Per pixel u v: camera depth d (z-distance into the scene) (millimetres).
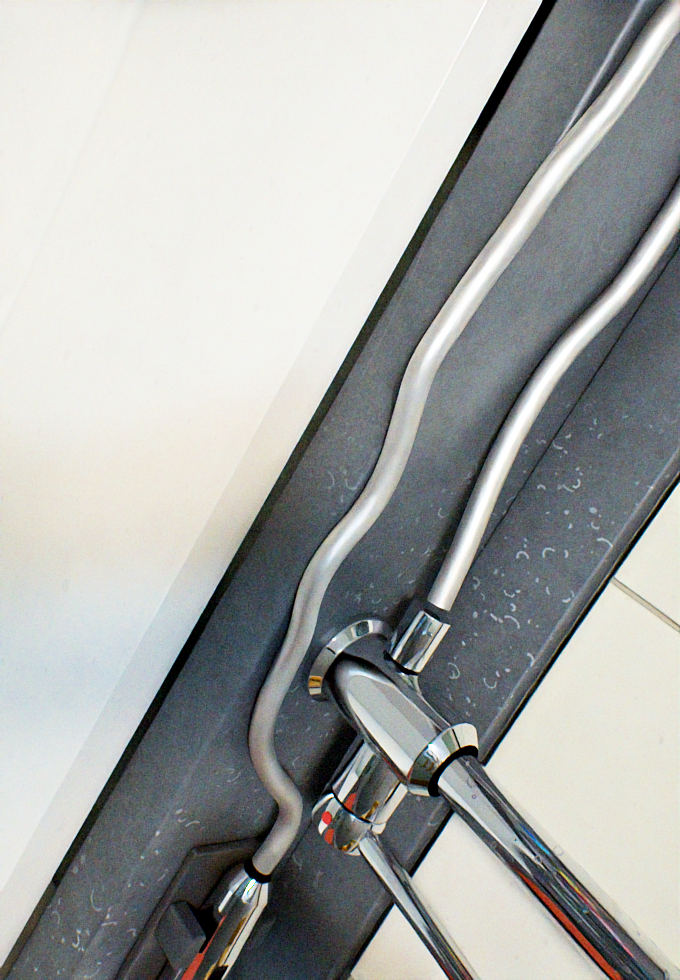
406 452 401
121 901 472
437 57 383
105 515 476
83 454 497
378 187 392
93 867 484
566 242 410
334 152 412
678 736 434
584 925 368
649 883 433
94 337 507
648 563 456
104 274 509
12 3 489
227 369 435
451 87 382
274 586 435
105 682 455
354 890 521
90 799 484
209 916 491
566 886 377
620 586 466
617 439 464
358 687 444
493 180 392
